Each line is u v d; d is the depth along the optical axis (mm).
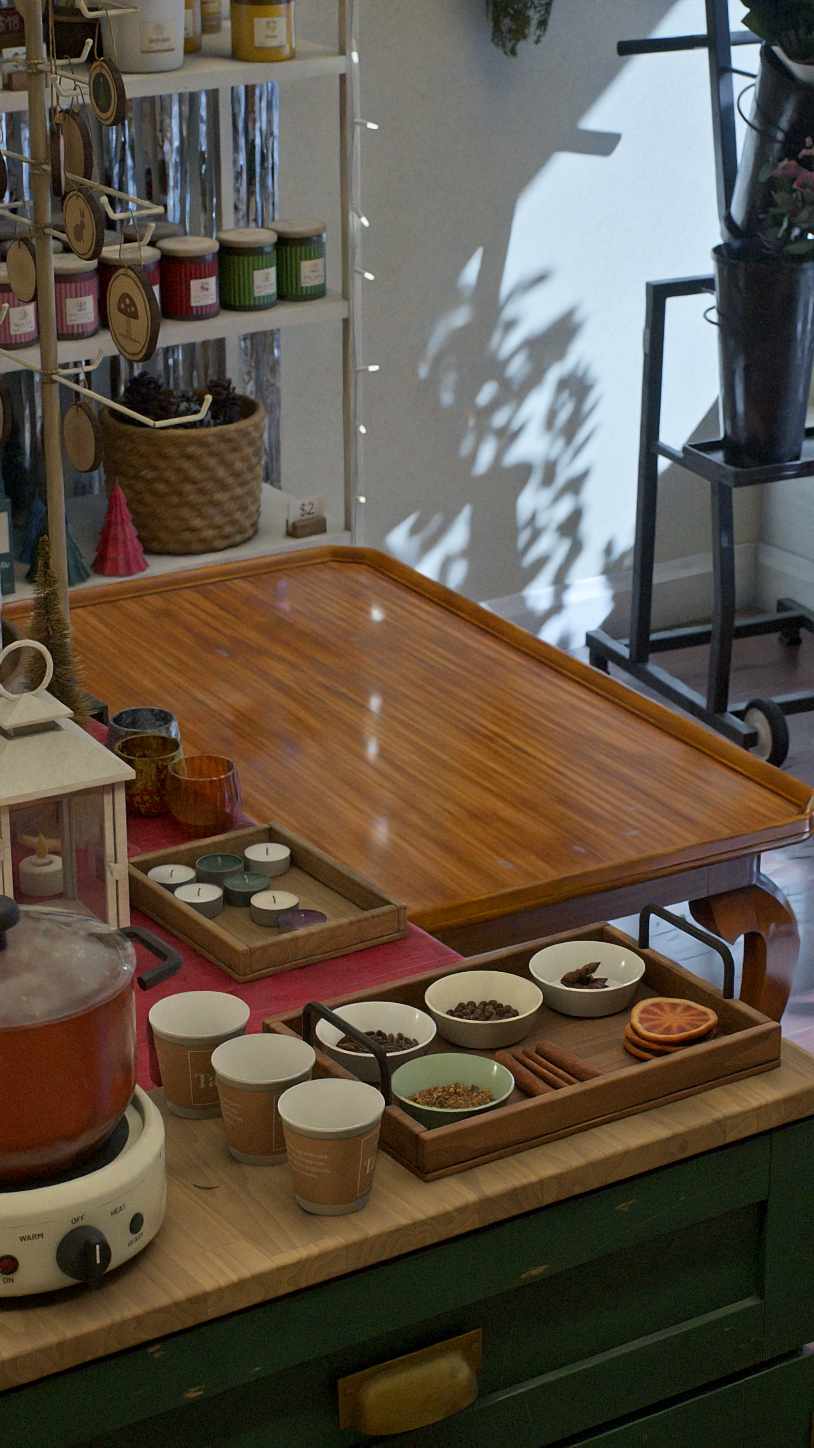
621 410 5192
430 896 3194
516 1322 1951
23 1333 1753
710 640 5149
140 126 4553
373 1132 1856
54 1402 1763
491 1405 1950
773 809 3398
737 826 3355
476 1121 1912
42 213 2775
